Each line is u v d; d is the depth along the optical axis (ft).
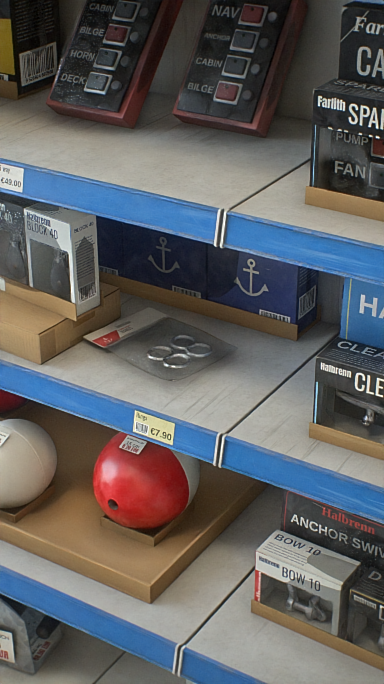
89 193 4.658
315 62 5.213
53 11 5.686
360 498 4.538
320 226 4.233
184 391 5.145
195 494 5.950
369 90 4.194
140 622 5.145
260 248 4.301
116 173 4.727
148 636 5.080
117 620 5.146
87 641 6.220
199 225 4.419
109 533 5.674
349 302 4.712
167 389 5.161
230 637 5.059
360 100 4.131
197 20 5.454
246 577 5.434
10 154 4.936
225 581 5.383
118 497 5.426
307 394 5.116
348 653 4.950
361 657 4.915
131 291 5.982
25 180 4.815
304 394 5.116
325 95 4.200
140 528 5.562
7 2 5.420
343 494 4.574
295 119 5.328
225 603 5.251
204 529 5.553
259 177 4.676
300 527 5.107
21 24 5.519
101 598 5.286
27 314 5.448
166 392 5.138
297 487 4.678
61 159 4.877
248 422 4.919
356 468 4.618
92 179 4.645
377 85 4.248
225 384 5.196
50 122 5.313
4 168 4.858
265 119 5.037
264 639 5.047
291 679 4.838
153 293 5.906
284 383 5.240
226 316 5.710
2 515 5.776
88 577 5.407
